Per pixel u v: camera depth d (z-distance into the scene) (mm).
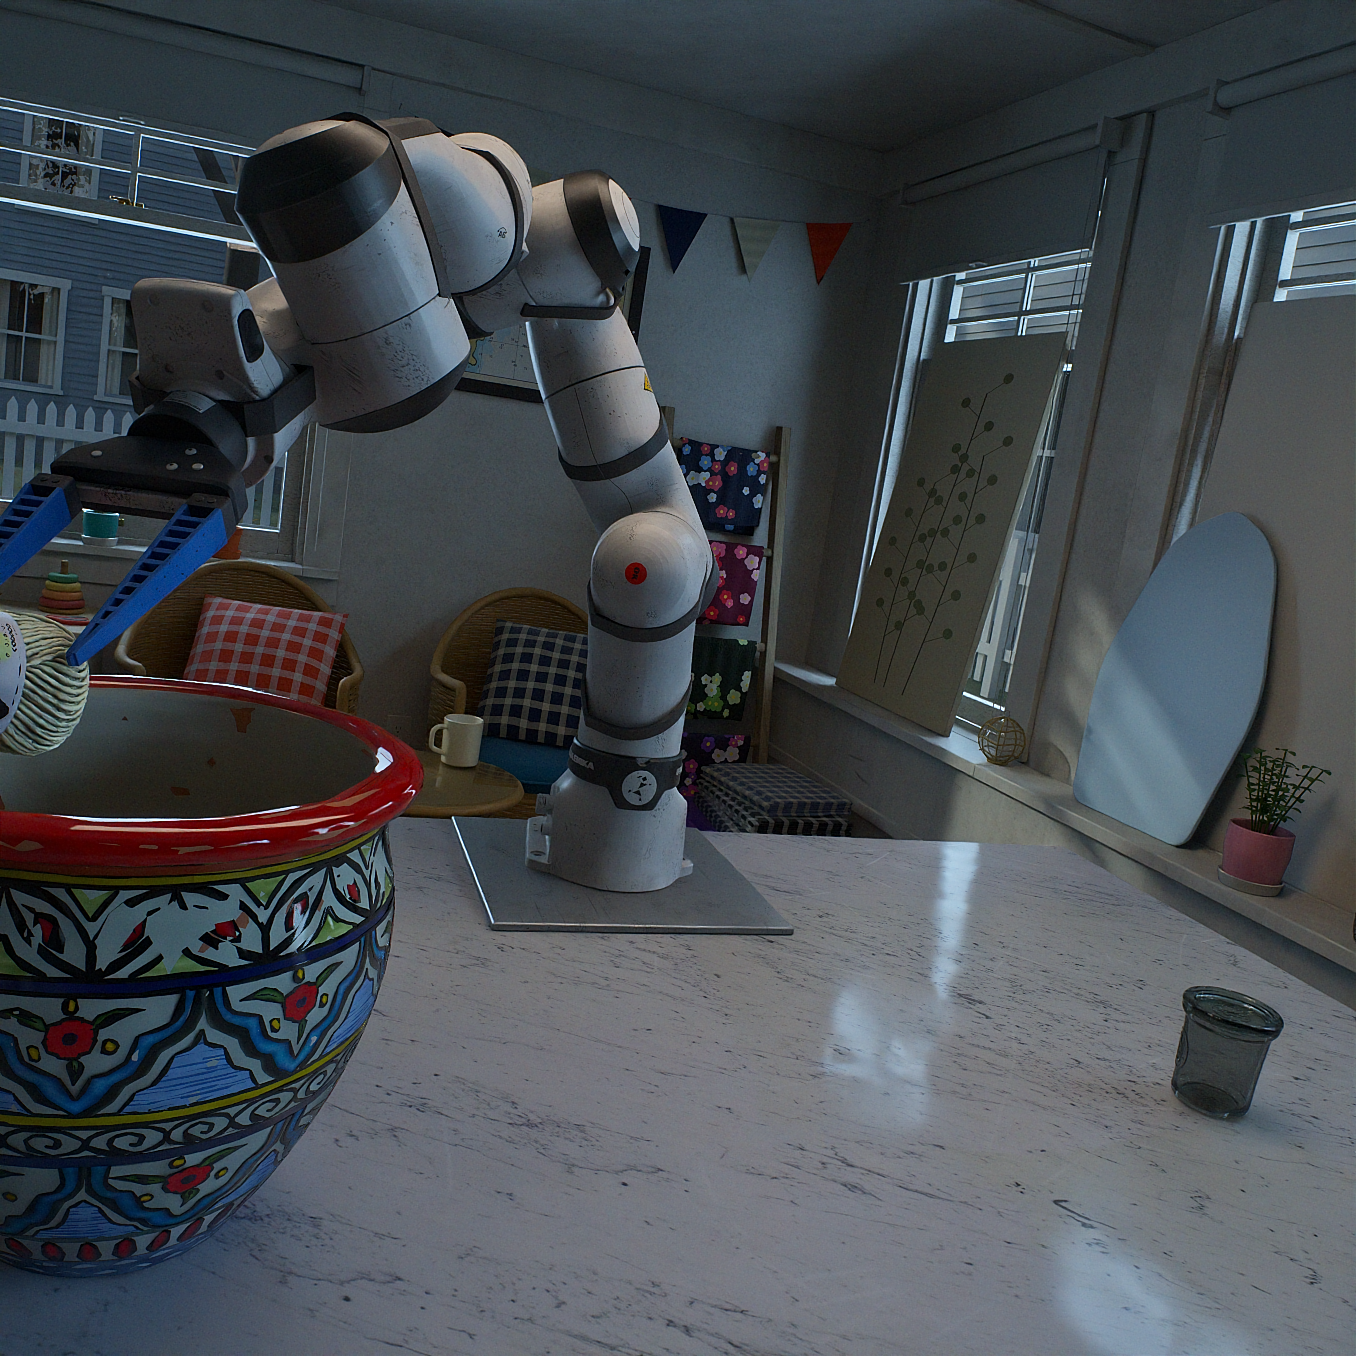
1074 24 2249
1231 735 1983
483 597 3177
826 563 3553
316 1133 718
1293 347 2038
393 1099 769
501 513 3219
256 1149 555
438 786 2342
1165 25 2204
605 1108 799
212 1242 606
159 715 704
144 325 649
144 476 621
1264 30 2048
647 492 1198
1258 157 2039
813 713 3257
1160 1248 726
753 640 3562
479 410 3139
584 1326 589
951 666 2763
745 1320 611
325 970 542
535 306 1069
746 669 3373
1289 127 1977
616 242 1034
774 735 3478
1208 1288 690
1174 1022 1086
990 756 2592
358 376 710
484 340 3092
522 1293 606
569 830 1203
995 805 2454
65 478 618
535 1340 574
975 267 2843
